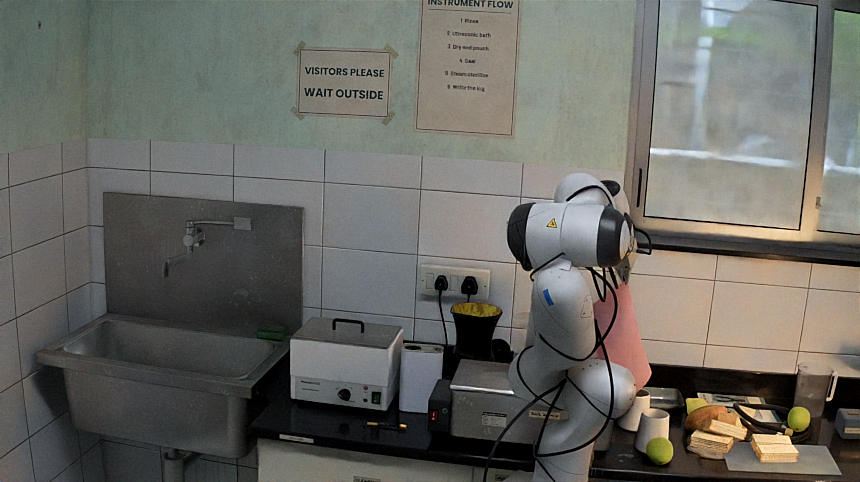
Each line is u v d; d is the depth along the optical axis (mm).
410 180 2600
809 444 2152
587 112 2470
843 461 2040
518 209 1532
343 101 2588
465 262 2621
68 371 2472
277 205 2677
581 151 2496
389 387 2290
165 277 2795
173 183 2737
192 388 2350
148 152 2732
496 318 2339
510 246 1535
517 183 2546
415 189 2603
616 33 2410
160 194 2753
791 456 2039
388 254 2658
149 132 2719
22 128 2380
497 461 2066
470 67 2499
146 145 2728
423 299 2667
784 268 2453
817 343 2477
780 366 2512
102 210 2804
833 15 2416
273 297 2739
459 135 2549
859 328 2444
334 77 2578
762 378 2491
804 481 1943
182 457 2652
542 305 1487
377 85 2560
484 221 2586
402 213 2624
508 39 2464
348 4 2527
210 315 2792
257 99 2634
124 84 2702
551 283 1473
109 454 3000
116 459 2999
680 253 2501
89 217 2818
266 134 2651
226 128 2670
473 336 2345
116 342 2784
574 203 1537
